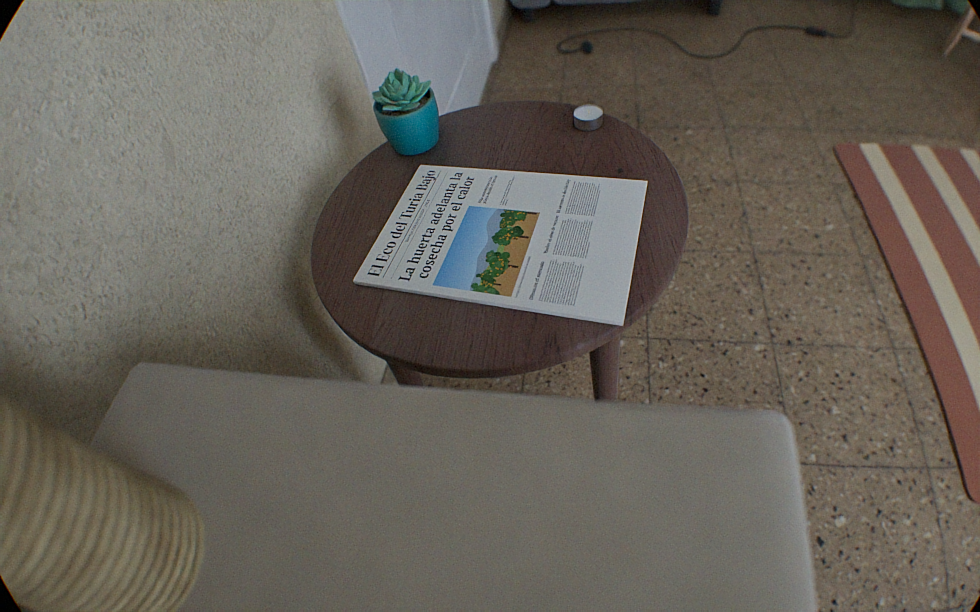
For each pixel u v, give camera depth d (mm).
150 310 438
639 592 194
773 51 1603
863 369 883
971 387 809
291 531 233
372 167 652
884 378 864
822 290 1002
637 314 453
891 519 719
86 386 373
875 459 782
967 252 987
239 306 562
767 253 1084
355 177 644
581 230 515
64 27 323
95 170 372
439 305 490
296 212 665
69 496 162
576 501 222
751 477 216
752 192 1205
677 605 189
